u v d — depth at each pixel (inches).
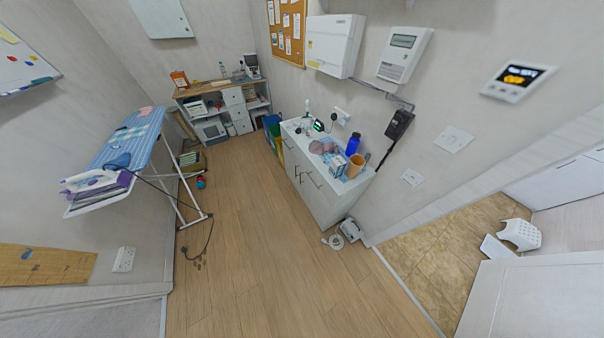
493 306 31.53
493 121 13.81
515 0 10.11
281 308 37.23
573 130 9.75
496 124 13.69
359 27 21.70
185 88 66.37
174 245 47.10
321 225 48.01
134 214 37.36
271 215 56.89
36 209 20.24
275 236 51.25
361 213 45.21
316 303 38.19
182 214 55.27
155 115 46.02
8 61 22.28
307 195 49.51
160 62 61.46
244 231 51.99
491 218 56.11
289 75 53.93
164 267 39.61
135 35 52.11
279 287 40.64
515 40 10.85
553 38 9.37
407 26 17.23
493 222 54.84
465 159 17.17
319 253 47.61
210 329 33.51
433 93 17.74
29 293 16.54
